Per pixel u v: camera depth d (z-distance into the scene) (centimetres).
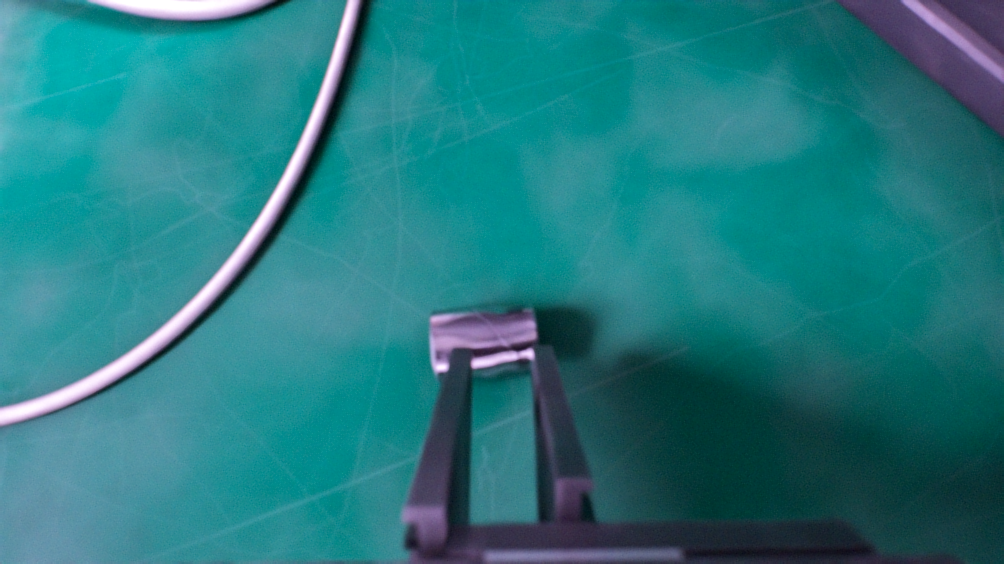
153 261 19.3
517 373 18.5
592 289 19.2
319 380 18.4
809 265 19.4
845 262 19.5
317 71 21.2
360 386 18.3
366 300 19.0
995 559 17.1
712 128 20.7
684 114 20.9
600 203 20.0
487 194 20.0
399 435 17.9
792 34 21.8
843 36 21.8
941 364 18.6
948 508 17.5
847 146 20.6
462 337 16.9
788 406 18.2
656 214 19.9
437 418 11.2
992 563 17.1
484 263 19.4
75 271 19.2
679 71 21.3
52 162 20.3
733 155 20.5
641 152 20.5
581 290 19.2
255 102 20.9
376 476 17.6
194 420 18.0
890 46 21.7
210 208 19.8
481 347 16.9
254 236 19.2
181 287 19.1
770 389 18.4
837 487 17.6
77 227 19.6
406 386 18.3
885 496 17.6
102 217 19.7
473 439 17.9
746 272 19.4
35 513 17.3
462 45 21.6
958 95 20.5
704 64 21.4
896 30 20.7
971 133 20.7
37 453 17.8
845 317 19.0
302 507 17.4
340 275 19.3
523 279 19.3
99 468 17.6
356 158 20.4
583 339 18.7
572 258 19.5
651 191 20.1
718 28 21.8
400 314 18.9
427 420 18.1
